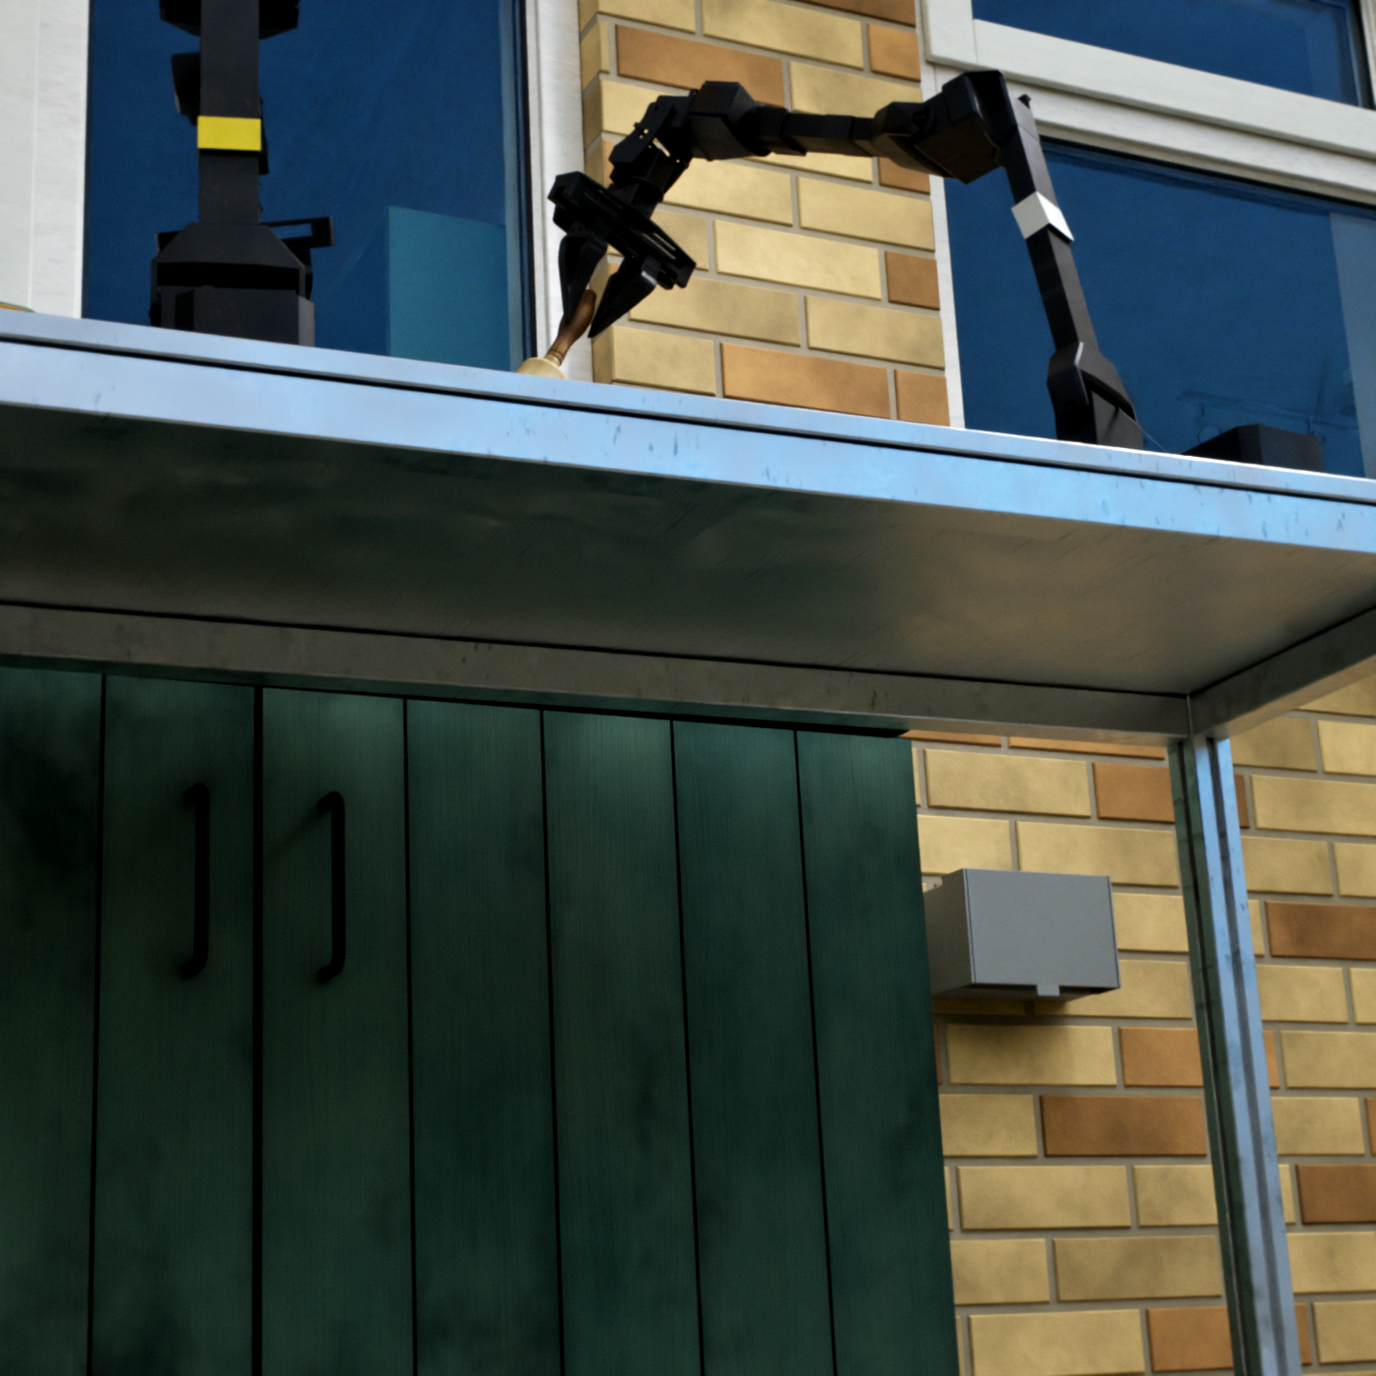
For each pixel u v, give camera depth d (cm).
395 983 183.5
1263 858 281.0
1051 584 177.6
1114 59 311.1
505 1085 185.0
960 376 290.3
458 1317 178.4
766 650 189.9
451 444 137.5
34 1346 165.1
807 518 161.6
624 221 216.7
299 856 183.0
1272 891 280.3
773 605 179.1
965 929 249.8
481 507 156.7
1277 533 159.9
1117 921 269.5
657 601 176.9
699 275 269.7
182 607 173.0
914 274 282.6
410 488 152.8
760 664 192.6
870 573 173.2
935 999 256.4
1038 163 195.6
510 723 193.7
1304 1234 268.9
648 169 216.4
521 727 194.0
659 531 162.6
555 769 194.3
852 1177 195.7
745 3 282.9
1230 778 207.5
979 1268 249.9
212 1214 172.7
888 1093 199.3
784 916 199.7
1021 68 303.6
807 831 202.9
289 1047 178.5
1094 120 308.8
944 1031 256.3
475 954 186.9
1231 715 202.4
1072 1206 256.7
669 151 220.8
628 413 142.9
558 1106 186.4
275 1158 175.8
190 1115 174.0
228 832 181.1
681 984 193.9
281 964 180.0
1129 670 200.3
